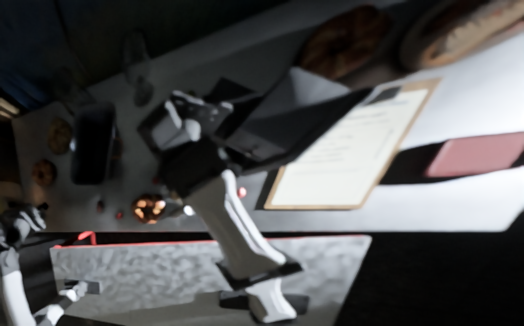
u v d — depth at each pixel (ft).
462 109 1.081
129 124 1.888
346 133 1.288
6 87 2.359
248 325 1.995
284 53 1.301
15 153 3.268
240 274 0.997
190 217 1.921
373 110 1.208
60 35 1.726
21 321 1.617
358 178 1.330
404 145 1.208
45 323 1.809
